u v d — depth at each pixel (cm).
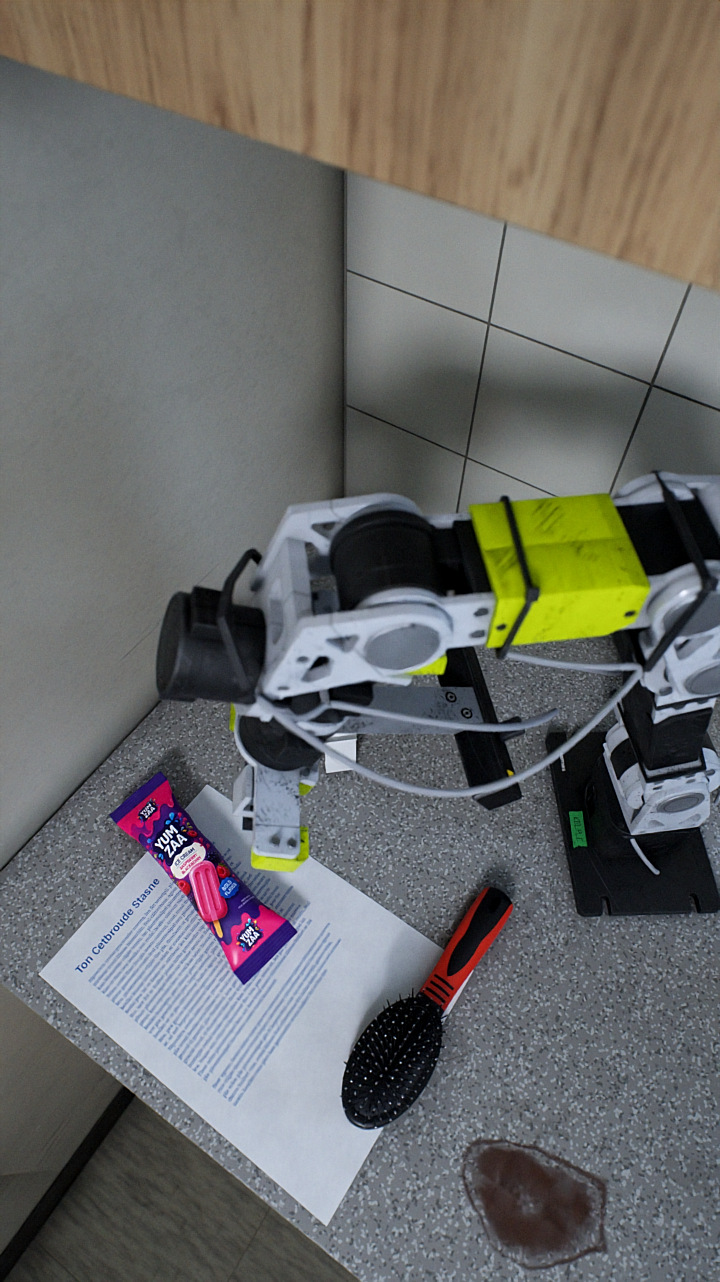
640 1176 56.9
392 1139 57.8
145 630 71.1
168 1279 122.9
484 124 24.9
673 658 41.4
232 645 37.2
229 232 56.3
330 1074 60.1
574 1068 60.9
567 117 23.5
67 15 30.7
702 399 61.0
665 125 22.2
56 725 66.1
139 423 57.5
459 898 68.3
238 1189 129.9
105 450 55.7
